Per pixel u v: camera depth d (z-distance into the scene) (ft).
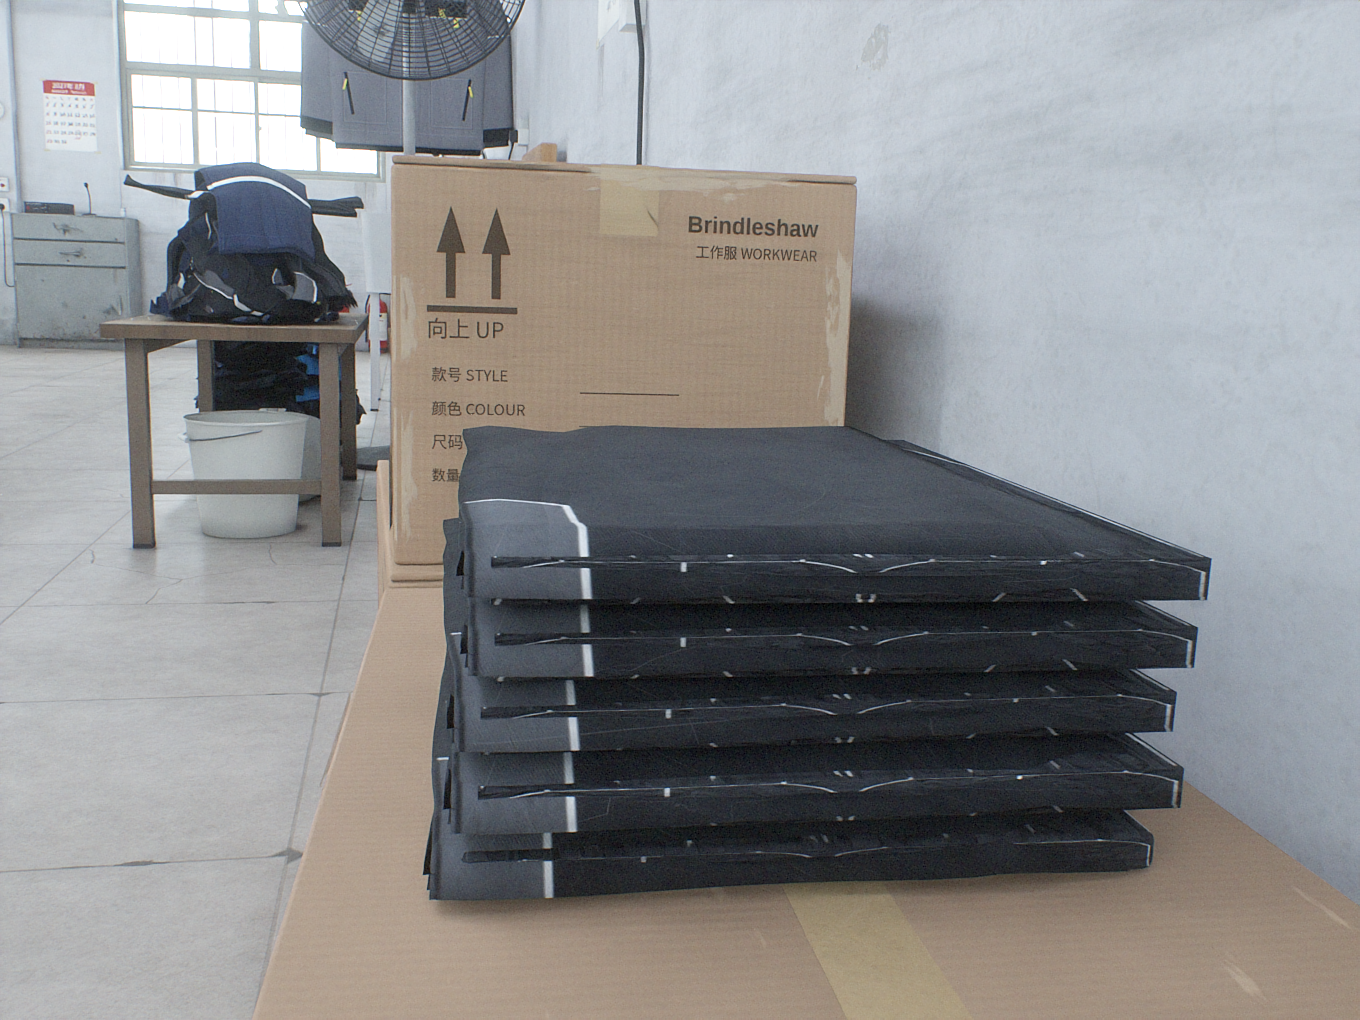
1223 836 1.762
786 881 1.536
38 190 30.430
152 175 30.867
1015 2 2.947
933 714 1.568
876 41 3.808
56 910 4.118
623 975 1.360
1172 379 2.350
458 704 1.493
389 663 2.412
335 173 32.293
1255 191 2.118
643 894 1.540
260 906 4.188
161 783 5.150
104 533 9.830
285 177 10.142
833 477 1.924
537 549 1.469
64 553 9.117
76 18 29.940
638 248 3.155
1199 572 1.579
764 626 1.547
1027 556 1.554
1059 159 2.752
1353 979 1.401
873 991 1.343
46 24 29.838
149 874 4.381
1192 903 1.564
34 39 29.844
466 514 1.600
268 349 13.061
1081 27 2.660
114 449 14.226
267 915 4.131
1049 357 2.799
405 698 2.217
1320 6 1.966
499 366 3.159
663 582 1.460
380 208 32.048
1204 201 2.254
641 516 1.619
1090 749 1.663
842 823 1.601
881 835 1.591
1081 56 2.661
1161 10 2.379
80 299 29.651
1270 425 2.084
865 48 3.900
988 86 3.086
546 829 1.450
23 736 5.605
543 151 11.108
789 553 1.521
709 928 1.465
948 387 3.321
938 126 3.376
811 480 1.894
